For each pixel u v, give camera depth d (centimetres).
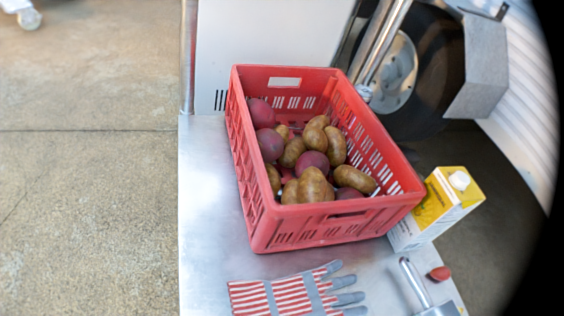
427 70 84.4
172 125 106.7
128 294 63.9
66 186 81.5
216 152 68.6
